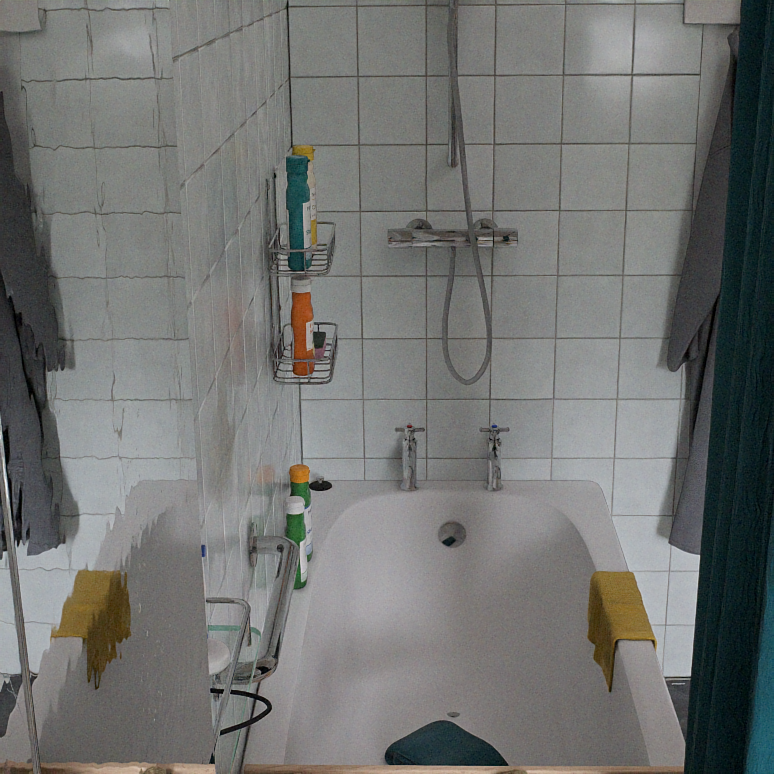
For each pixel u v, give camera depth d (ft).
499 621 10.414
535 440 10.446
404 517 10.346
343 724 9.527
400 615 10.435
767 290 4.894
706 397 9.840
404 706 9.948
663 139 9.669
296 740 7.505
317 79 9.595
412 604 10.445
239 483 6.940
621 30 9.429
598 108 9.610
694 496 10.029
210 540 5.988
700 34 9.424
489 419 10.410
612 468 10.506
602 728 8.425
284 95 9.231
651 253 9.943
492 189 9.829
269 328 8.316
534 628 10.290
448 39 9.133
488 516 10.334
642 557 10.747
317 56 9.543
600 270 9.995
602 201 9.827
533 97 9.597
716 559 5.500
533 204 9.847
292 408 9.786
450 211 9.890
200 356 5.723
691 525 10.079
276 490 8.709
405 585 10.434
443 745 9.162
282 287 9.092
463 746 9.137
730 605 5.320
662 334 10.142
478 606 10.433
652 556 10.742
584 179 9.778
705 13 9.313
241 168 7.027
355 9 9.431
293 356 8.246
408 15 9.435
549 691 9.952
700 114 9.604
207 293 5.914
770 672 4.842
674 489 10.560
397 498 10.326
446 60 9.529
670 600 10.865
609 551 9.286
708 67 9.495
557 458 10.500
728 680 5.422
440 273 10.034
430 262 10.009
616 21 9.411
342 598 9.991
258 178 7.766
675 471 10.510
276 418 8.708
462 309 10.120
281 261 9.030
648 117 9.621
